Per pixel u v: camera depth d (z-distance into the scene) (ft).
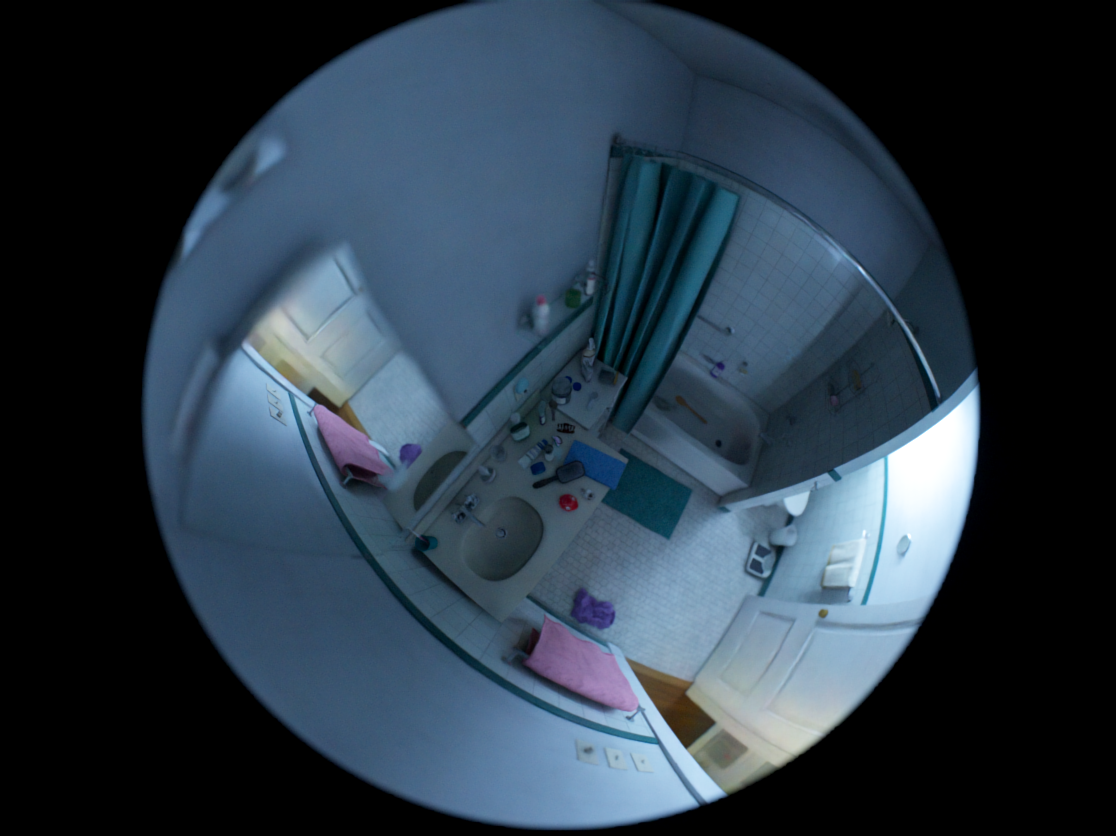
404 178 0.797
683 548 5.566
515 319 2.549
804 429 3.853
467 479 3.584
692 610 4.761
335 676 0.468
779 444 4.641
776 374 4.909
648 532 5.795
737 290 4.280
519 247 1.913
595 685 1.829
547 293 2.731
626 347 4.296
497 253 1.769
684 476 6.435
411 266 1.247
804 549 4.136
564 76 0.713
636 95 1.174
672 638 4.430
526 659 2.125
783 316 3.845
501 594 2.924
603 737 1.059
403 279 1.258
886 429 1.469
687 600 4.909
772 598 4.044
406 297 1.361
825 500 4.350
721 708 2.079
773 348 4.541
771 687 1.561
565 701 1.624
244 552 0.544
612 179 2.104
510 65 0.472
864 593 1.352
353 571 1.646
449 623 2.096
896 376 1.381
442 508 3.364
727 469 5.189
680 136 2.308
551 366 4.025
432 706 0.786
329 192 0.524
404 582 2.214
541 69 0.587
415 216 1.032
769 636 2.886
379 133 0.471
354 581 1.534
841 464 2.309
